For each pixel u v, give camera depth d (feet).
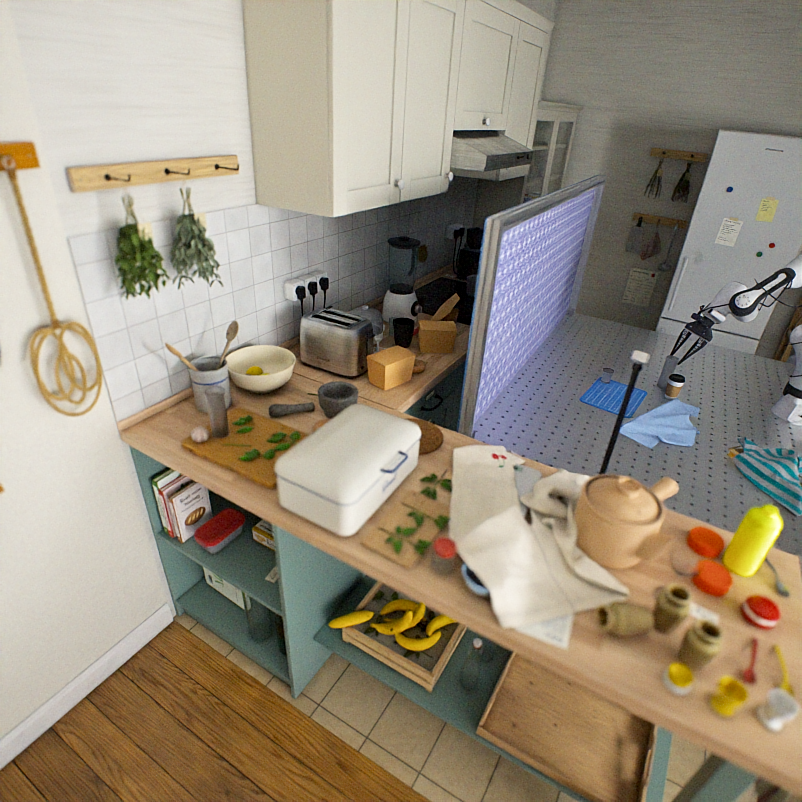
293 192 5.276
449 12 5.806
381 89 5.198
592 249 13.015
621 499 3.649
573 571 3.734
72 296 4.197
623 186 12.040
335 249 7.044
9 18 3.226
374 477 3.951
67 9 3.493
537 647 3.213
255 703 5.645
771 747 2.727
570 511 4.031
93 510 5.010
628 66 10.972
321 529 3.996
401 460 4.334
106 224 4.254
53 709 5.228
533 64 8.403
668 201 11.690
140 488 5.440
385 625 5.453
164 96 4.324
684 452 6.096
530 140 9.307
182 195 4.485
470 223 10.715
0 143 3.378
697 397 7.339
